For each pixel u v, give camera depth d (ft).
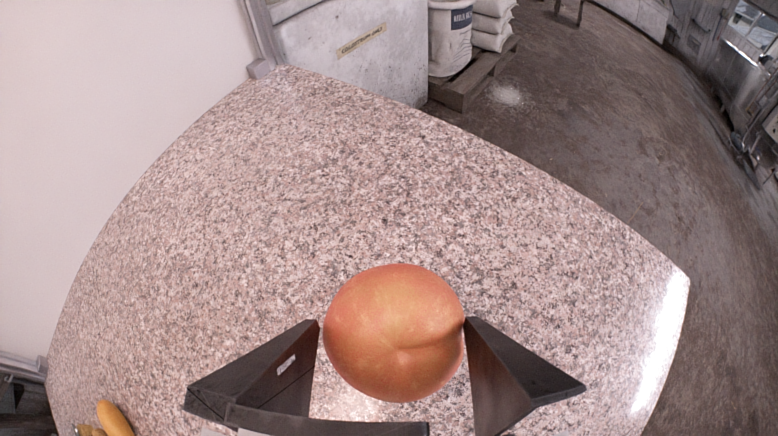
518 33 6.941
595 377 0.928
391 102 1.808
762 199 3.317
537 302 1.141
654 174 4.273
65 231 1.168
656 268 1.117
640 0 7.028
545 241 1.275
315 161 1.606
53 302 1.067
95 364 0.999
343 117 1.769
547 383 0.239
